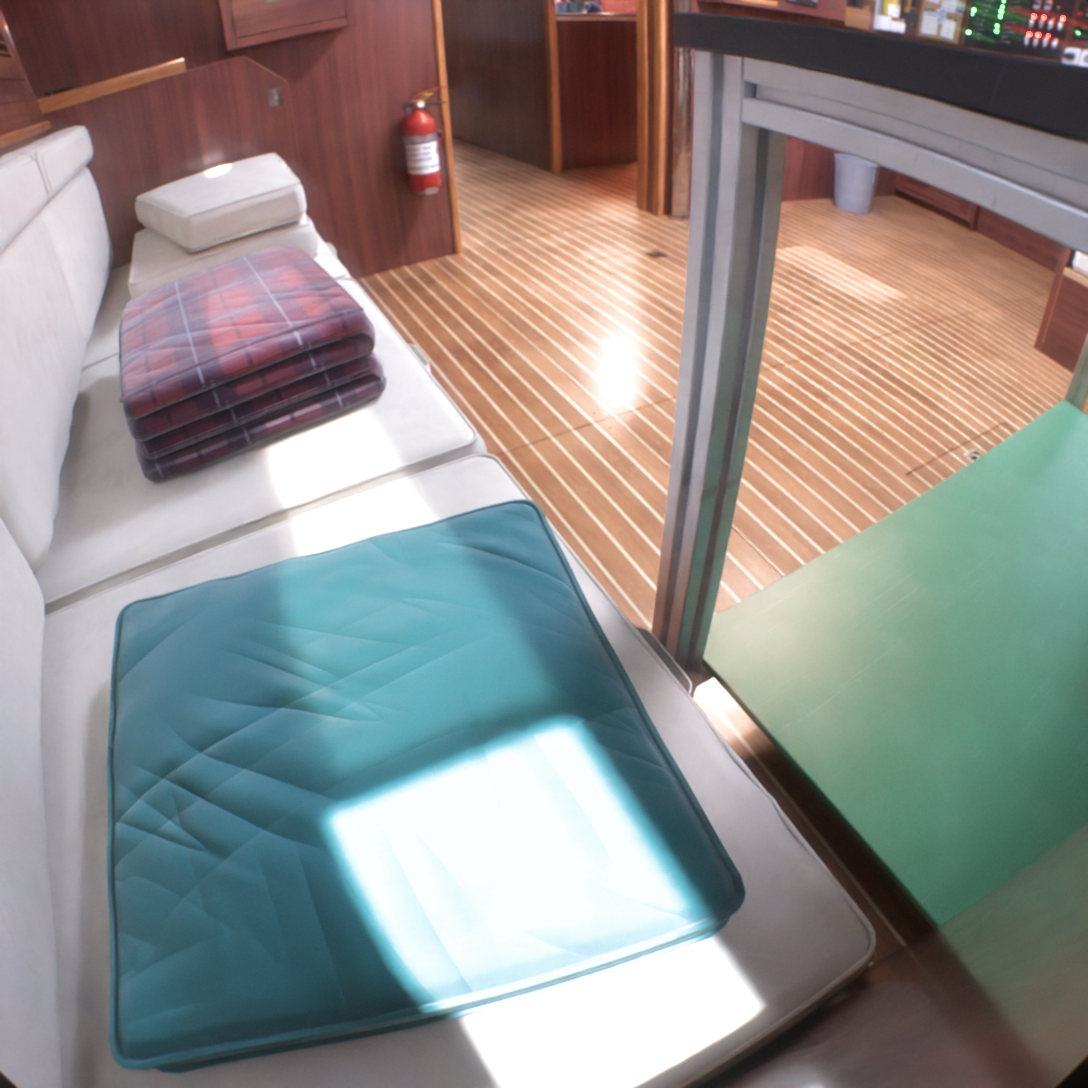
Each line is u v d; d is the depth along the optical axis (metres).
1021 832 0.565
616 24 2.898
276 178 1.135
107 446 0.798
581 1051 0.314
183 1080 0.285
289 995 0.280
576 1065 0.307
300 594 0.470
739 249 0.431
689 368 0.527
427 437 0.766
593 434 1.521
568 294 2.093
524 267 2.283
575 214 2.739
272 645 0.429
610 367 1.739
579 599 0.501
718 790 0.441
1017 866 0.537
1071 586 0.814
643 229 2.570
